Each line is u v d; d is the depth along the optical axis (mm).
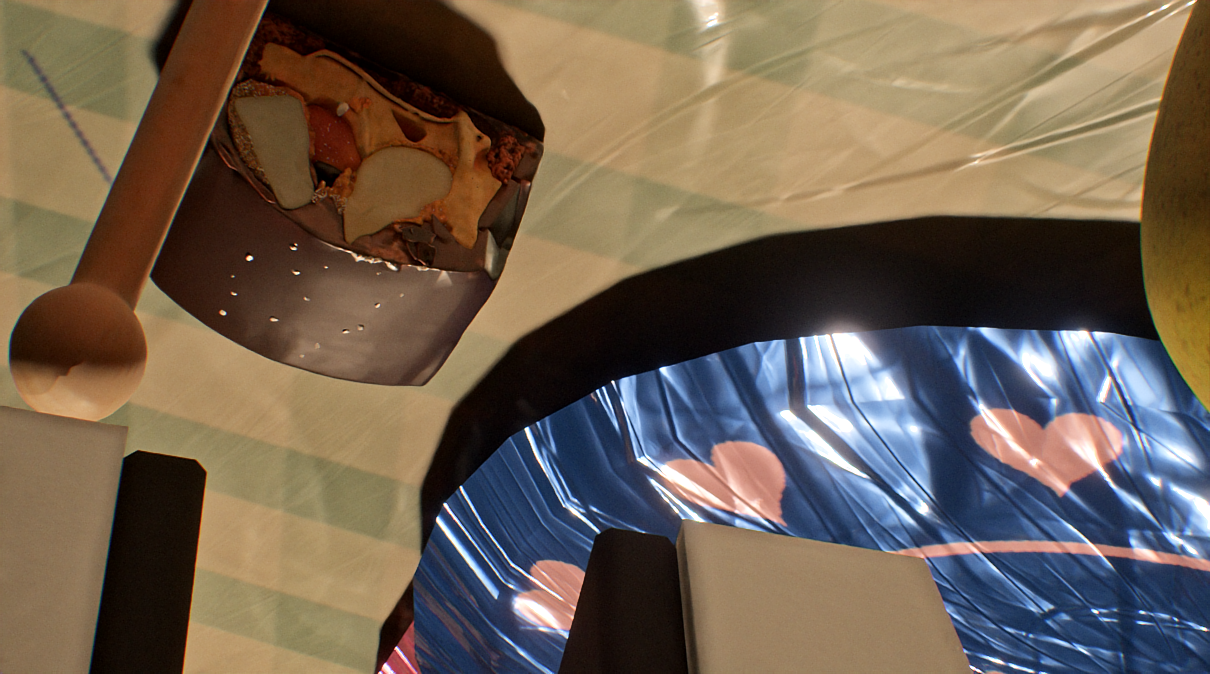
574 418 443
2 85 435
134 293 285
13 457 72
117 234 286
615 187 418
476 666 508
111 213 288
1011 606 450
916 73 384
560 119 409
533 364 457
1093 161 389
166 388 488
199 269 410
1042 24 371
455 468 485
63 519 70
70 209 455
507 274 440
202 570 532
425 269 396
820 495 440
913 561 77
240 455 498
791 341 415
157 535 72
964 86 384
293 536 515
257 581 530
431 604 496
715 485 445
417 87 408
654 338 444
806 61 388
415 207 400
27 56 428
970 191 400
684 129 404
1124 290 408
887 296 422
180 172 292
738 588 74
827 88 391
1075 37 372
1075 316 415
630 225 424
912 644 74
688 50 392
